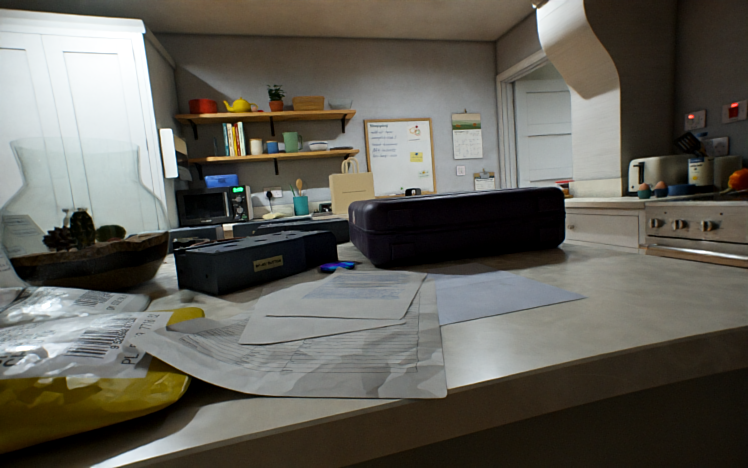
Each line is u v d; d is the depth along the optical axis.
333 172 3.056
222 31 2.711
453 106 3.277
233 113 2.626
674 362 0.247
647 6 1.814
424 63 3.180
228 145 2.648
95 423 0.185
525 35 2.929
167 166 2.230
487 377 0.218
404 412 0.201
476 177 3.374
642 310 0.303
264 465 0.184
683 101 1.861
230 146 2.658
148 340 0.242
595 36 1.760
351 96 3.045
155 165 2.189
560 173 3.423
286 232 0.704
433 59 3.197
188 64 2.727
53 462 0.177
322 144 2.839
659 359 0.244
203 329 0.292
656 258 0.481
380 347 0.272
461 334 0.285
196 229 1.024
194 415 0.203
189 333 0.273
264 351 0.280
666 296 0.333
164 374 0.220
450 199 0.572
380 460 0.228
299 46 2.913
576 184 2.119
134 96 2.136
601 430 0.271
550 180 3.430
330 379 0.230
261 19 2.583
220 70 2.783
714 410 0.297
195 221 2.451
